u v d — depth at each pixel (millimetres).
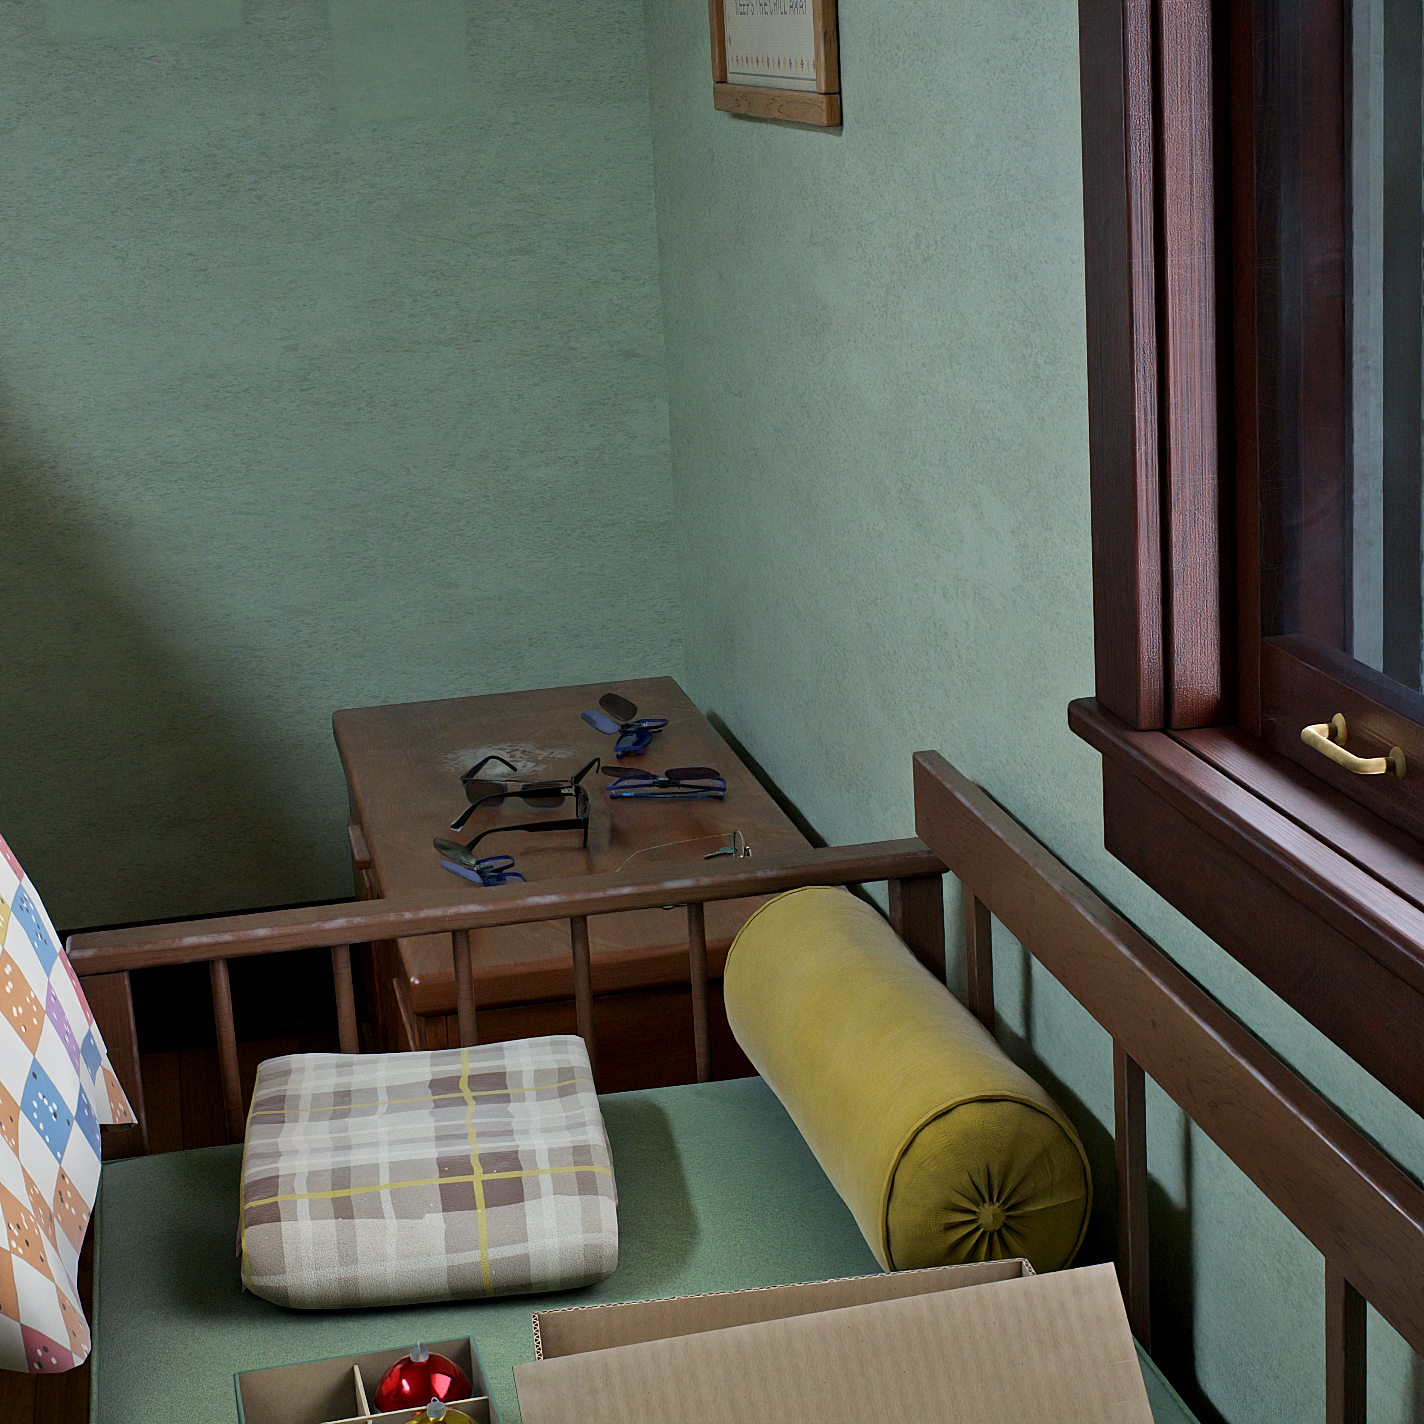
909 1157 2050
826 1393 1265
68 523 3846
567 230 3886
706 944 2728
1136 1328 2107
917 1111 2061
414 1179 2153
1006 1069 2102
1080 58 2019
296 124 3782
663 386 3963
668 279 3863
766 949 2455
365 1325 2115
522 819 3169
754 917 2532
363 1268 2109
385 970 3293
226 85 3752
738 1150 2397
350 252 3835
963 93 2391
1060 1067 2410
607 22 3831
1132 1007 2010
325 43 3765
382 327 3867
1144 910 2146
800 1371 1268
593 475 3973
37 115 3714
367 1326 2114
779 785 3474
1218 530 2018
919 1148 2047
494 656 4006
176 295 3803
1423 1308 1560
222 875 4003
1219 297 1977
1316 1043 1832
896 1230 2059
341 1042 2541
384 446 3906
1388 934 1611
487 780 3210
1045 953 2210
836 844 3189
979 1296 1296
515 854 3041
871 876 2577
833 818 3190
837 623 3068
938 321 2542
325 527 3916
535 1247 2117
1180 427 1994
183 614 3905
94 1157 2074
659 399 3966
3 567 3842
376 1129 2247
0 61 3690
